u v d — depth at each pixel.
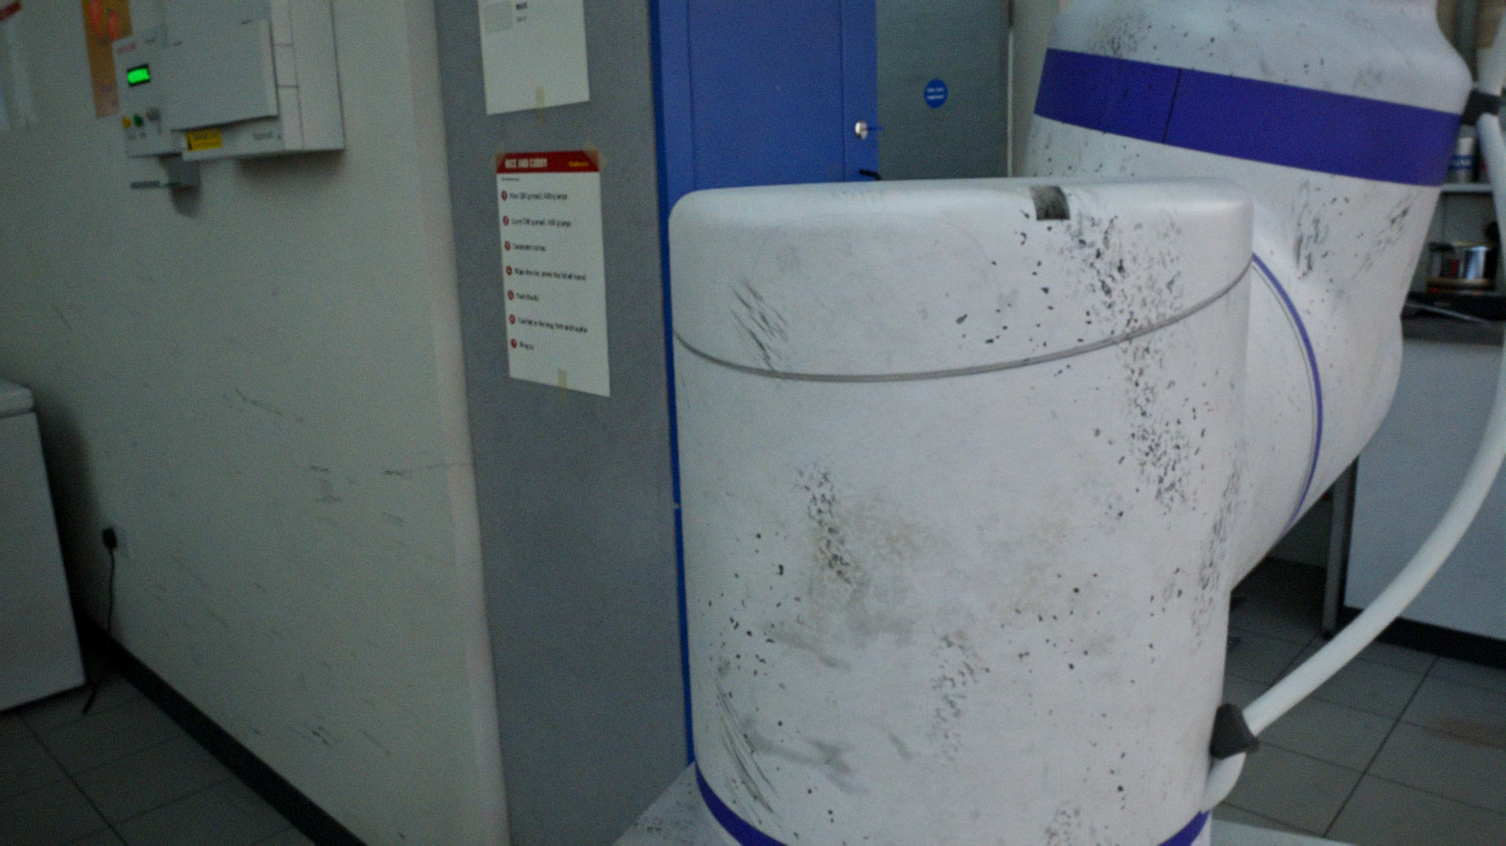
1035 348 0.234
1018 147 2.819
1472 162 2.943
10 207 2.967
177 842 2.224
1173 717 0.269
